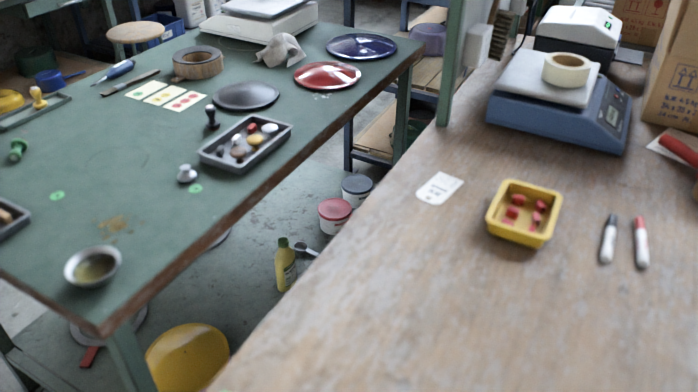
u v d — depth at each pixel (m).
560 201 0.976
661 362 0.725
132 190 1.054
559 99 1.164
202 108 1.348
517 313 0.800
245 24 1.686
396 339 0.759
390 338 0.761
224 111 1.335
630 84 1.494
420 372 0.714
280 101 1.382
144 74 1.500
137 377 0.942
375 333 0.768
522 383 0.700
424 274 0.867
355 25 4.409
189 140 1.216
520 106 1.211
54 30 3.222
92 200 1.026
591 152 1.185
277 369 0.716
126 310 0.821
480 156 1.167
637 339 0.758
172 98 1.395
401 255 0.904
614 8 1.750
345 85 1.440
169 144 1.201
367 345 0.750
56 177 1.090
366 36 1.706
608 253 0.885
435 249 0.917
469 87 1.462
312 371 0.714
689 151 1.112
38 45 3.035
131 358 0.911
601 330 0.772
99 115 1.316
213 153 1.164
